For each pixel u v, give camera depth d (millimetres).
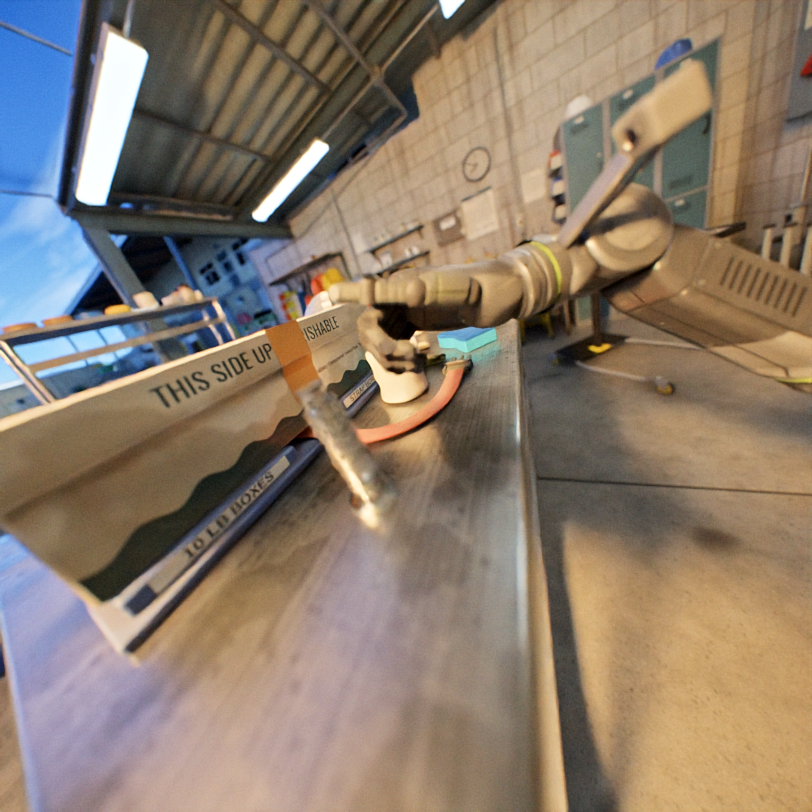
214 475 209
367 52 2099
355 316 403
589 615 712
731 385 1282
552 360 2112
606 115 1952
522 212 2755
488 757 78
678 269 188
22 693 146
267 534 196
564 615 729
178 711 114
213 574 178
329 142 2949
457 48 2422
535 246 198
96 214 2158
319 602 137
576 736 551
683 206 1991
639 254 184
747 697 527
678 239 189
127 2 1195
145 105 1778
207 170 2564
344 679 105
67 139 1709
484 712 86
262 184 3012
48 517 138
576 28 2098
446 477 188
